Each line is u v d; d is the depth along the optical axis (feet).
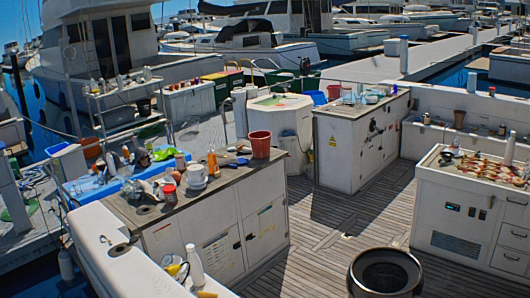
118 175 9.533
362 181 11.847
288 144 12.638
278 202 8.523
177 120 19.876
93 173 9.756
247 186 7.581
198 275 5.669
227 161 7.808
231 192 7.253
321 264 8.405
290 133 12.174
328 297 7.327
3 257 8.782
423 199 8.006
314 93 16.999
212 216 6.978
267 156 8.070
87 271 6.584
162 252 6.185
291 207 11.036
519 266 6.626
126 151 10.165
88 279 8.040
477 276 7.211
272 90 21.725
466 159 7.942
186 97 20.019
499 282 6.866
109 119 16.885
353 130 10.614
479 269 7.395
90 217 5.727
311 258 8.655
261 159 8.016
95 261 4.661
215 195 6.932
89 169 14.821
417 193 8.076
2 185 9.235
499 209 6.706
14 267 9.098
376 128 11.399
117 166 9.751
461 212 7.386
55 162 12.874
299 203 11.227
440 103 12.902
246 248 7.974
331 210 10.692
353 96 12.758
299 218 10.420
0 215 11.025
